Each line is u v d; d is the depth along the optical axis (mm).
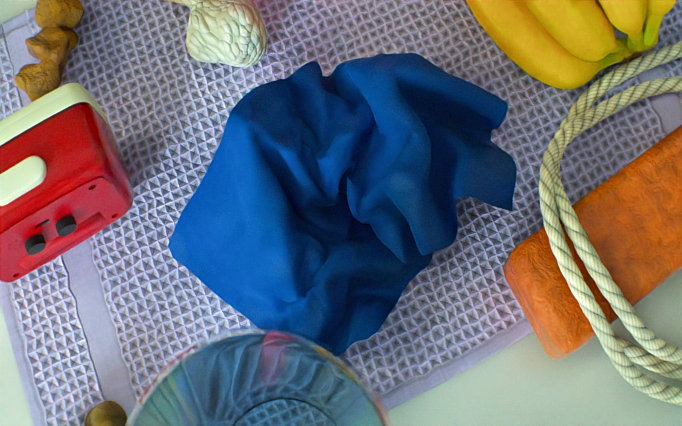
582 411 477
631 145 516
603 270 442
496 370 485
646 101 524
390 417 480
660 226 460
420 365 484
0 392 488
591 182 510
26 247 455
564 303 451
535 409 479
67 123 442
